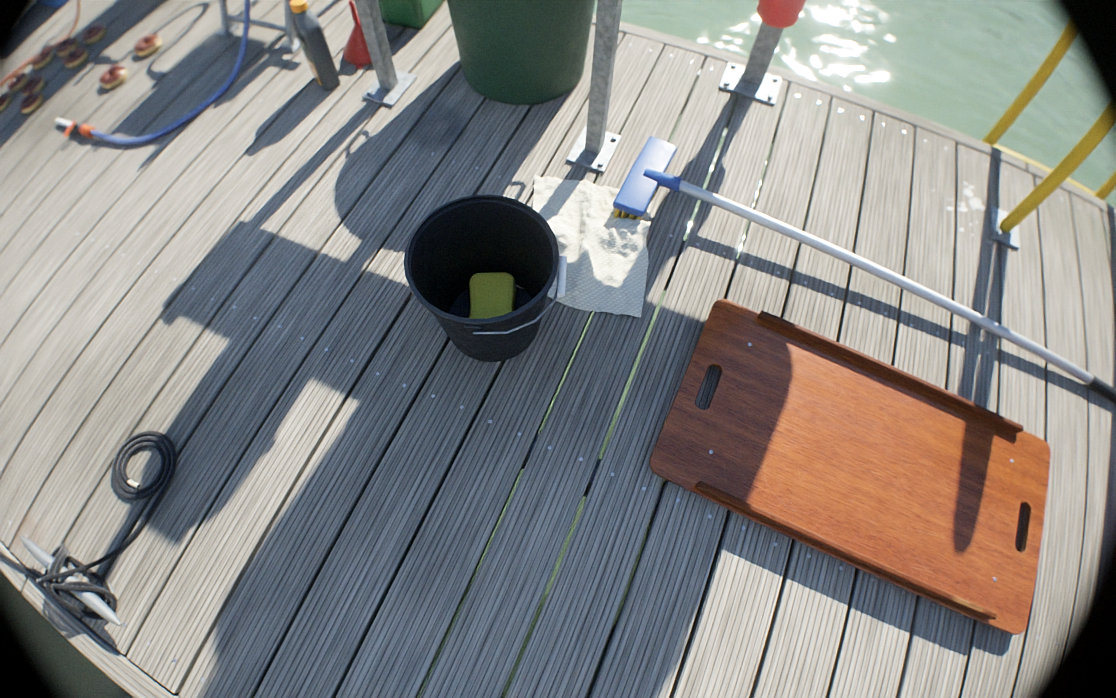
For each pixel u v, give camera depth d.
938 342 1.086
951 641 0.826
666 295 1.134
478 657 0.833
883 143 1.348
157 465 0.965
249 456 0.976
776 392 1.000
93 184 1.297
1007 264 1.180
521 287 1.133
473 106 1.392
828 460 0.941
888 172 1.301
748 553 0.904
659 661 0.830
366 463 0.974
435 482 0.959
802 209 1.242
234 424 1.005
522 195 1.256
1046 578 0.861
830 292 1.140
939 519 0.889
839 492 0.915
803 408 0.986
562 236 1.166
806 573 0.887
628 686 0.814
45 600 0.839
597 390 1.039
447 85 1.445
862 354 1.011
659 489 0.954
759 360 1.030
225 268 1.165
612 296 1.127
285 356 1.070
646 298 1.132
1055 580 0.858
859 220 1.235
